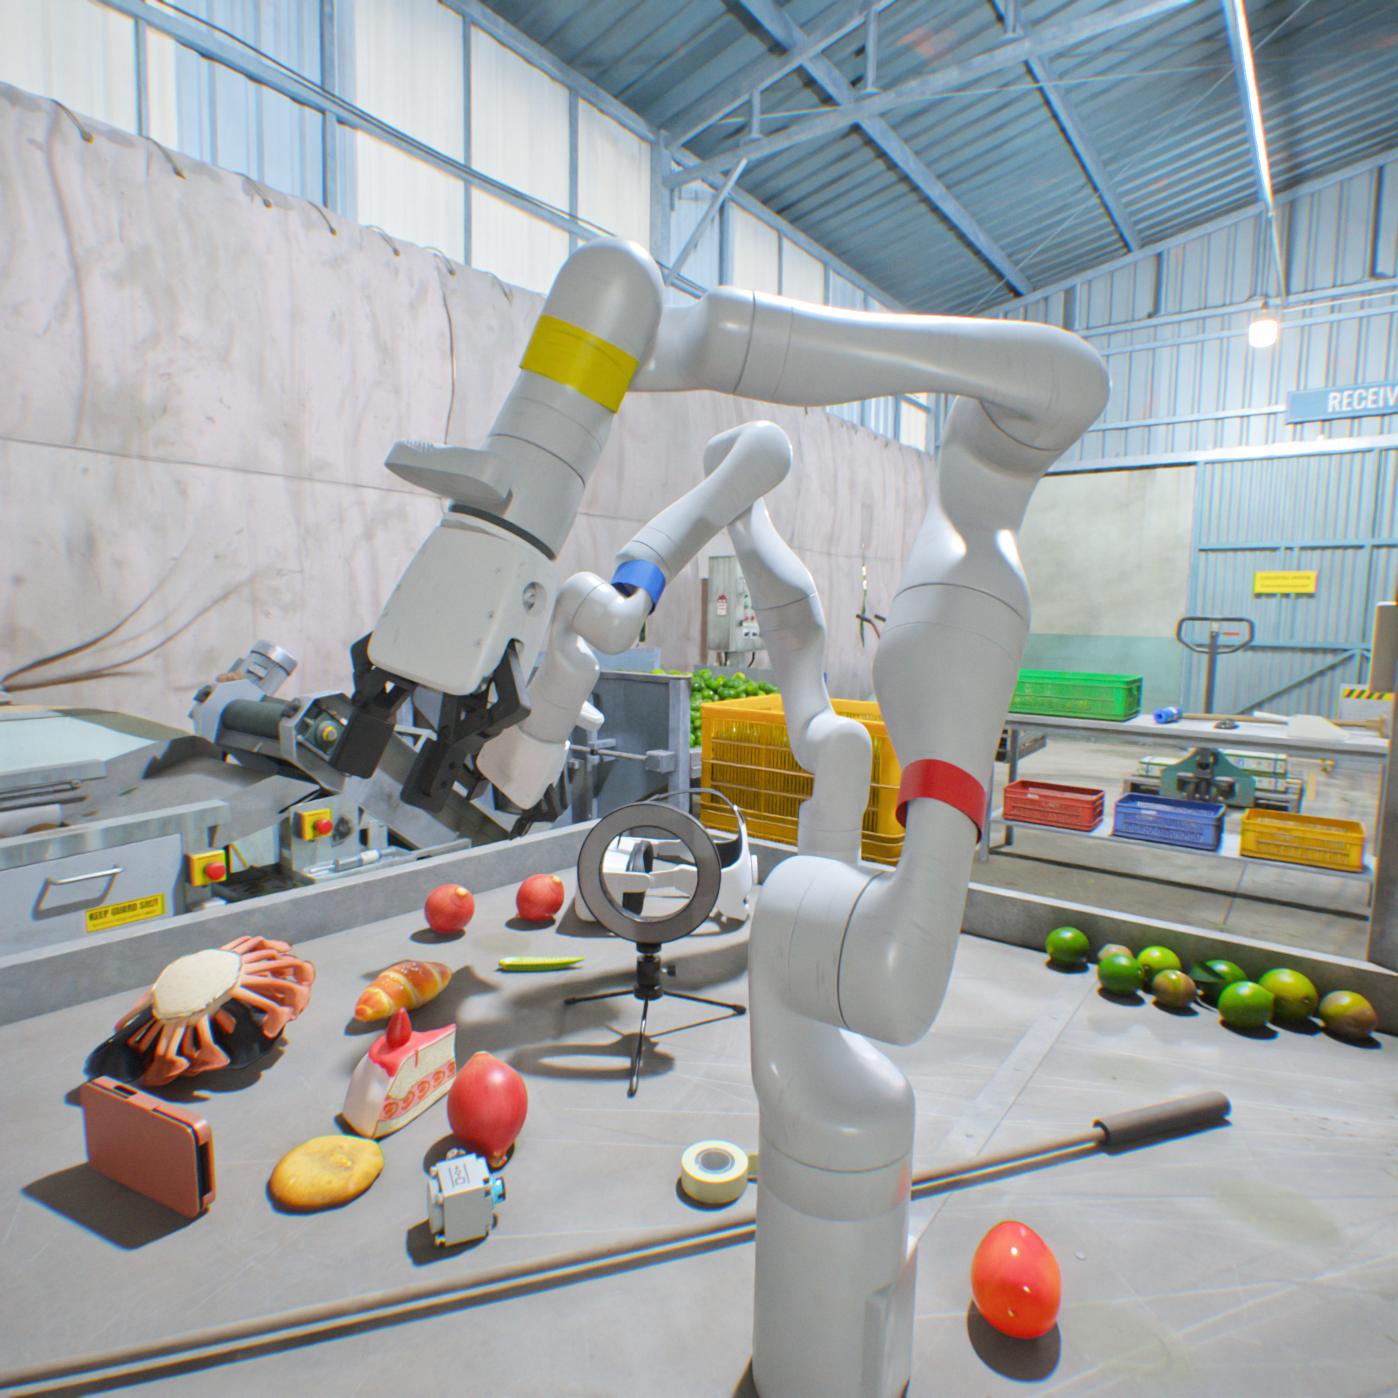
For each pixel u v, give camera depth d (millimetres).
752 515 1153
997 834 4609
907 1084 491
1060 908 1183
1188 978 1015
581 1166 714
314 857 2140
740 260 6151
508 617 494
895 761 1987
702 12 4467
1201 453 7311
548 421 515
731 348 551
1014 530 614
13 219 2668
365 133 3779
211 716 2426
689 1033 949
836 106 5341
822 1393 469
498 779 1084
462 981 1072
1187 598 7568
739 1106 807
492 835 2690
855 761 1178
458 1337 539
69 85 2897
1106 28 3734
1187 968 1089
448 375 4024
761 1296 493
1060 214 7052
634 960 1149
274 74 3393
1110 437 7966
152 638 3075
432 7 3989
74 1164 698
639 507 5210
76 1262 592
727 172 5866
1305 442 6851
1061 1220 654
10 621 2750
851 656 7570
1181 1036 950
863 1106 462
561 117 4683
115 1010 970
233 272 3224
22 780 2275
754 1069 475
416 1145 737
